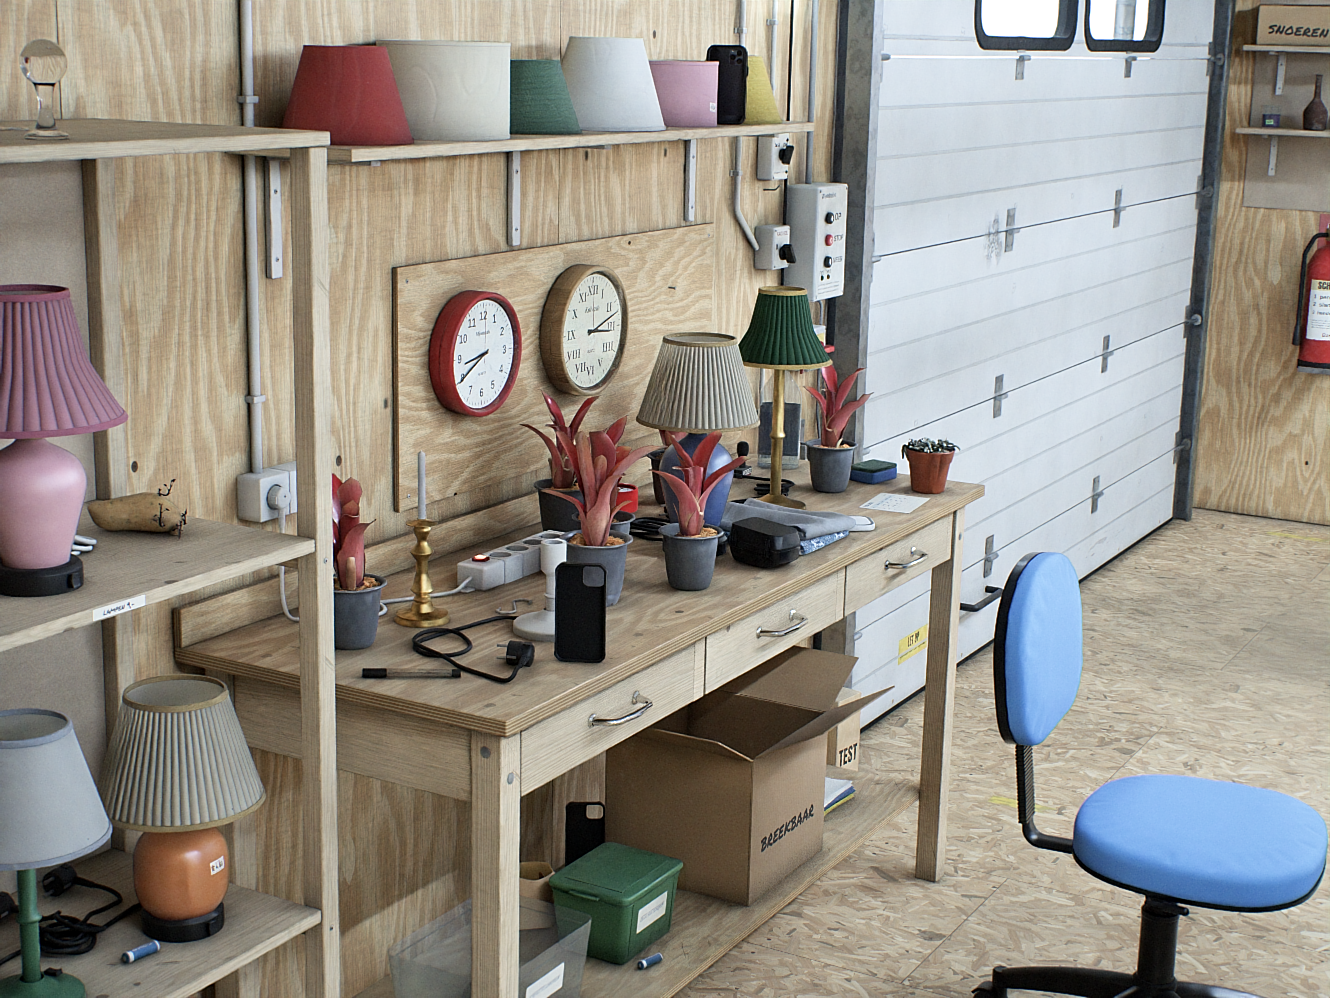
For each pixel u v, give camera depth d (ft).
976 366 18.427
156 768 8.212
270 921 8.732
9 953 8.375
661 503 12.910
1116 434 22.588
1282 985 12.802
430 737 9.205
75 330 7.439
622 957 11.399
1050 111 19.209
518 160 11.717
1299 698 18.475
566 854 12.568
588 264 12.543
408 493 11.213
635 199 13.017
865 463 13.842
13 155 6.764
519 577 11.113
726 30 13.774
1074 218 20.260
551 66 10.923
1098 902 13.975
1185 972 12.949
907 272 16.691
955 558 13.705
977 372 18.473
